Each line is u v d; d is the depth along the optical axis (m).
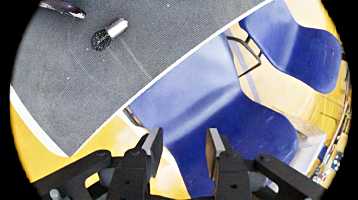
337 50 0.437
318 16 1.511
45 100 0.145
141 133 1.025
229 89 0.605
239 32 1.055
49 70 0.138
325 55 0.501
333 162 4.299
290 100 1.588
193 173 0.455
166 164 1.182
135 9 0.157
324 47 0.507
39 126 0.147
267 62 1.248
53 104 0.151
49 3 0.077
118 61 0.171
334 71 0.452
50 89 0.145
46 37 0.122
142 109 0.501
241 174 0.052
